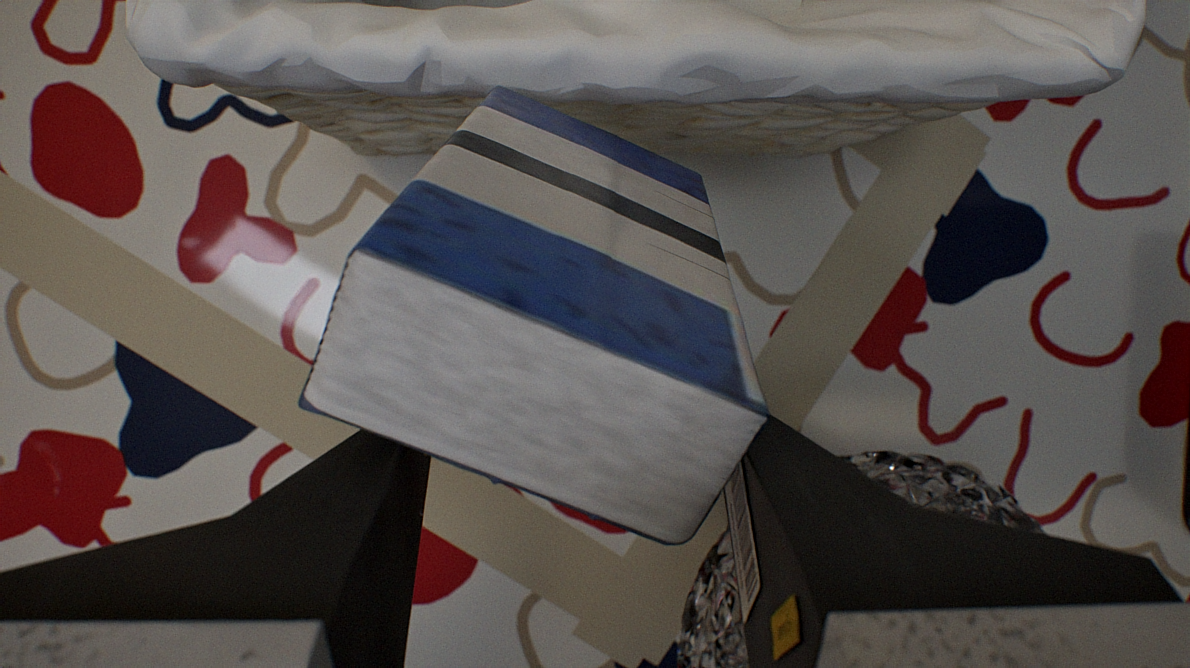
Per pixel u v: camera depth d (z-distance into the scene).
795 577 0.087
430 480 0.414
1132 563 0.084
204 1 0.193
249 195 0.395
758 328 0.423
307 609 0.080
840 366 0.429
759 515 0.104
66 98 0.384
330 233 0.400
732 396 0.100
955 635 0.074
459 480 0.415
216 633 0.074
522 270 0.106
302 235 0.399
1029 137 0.428
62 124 0.385
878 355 0.430
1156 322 0.443
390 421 0.103
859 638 0.074
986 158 0.427
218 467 0.404
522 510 0.419
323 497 0.099
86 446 0.398
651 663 0.432
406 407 0.102
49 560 0.085
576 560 0.424
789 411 0.428
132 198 0.391
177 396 0.400
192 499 0.404
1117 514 0.450
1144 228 0.438
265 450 0.406
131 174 0.390
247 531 0.092
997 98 0.219
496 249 0.108
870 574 0.083
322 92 0.227
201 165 0.392
